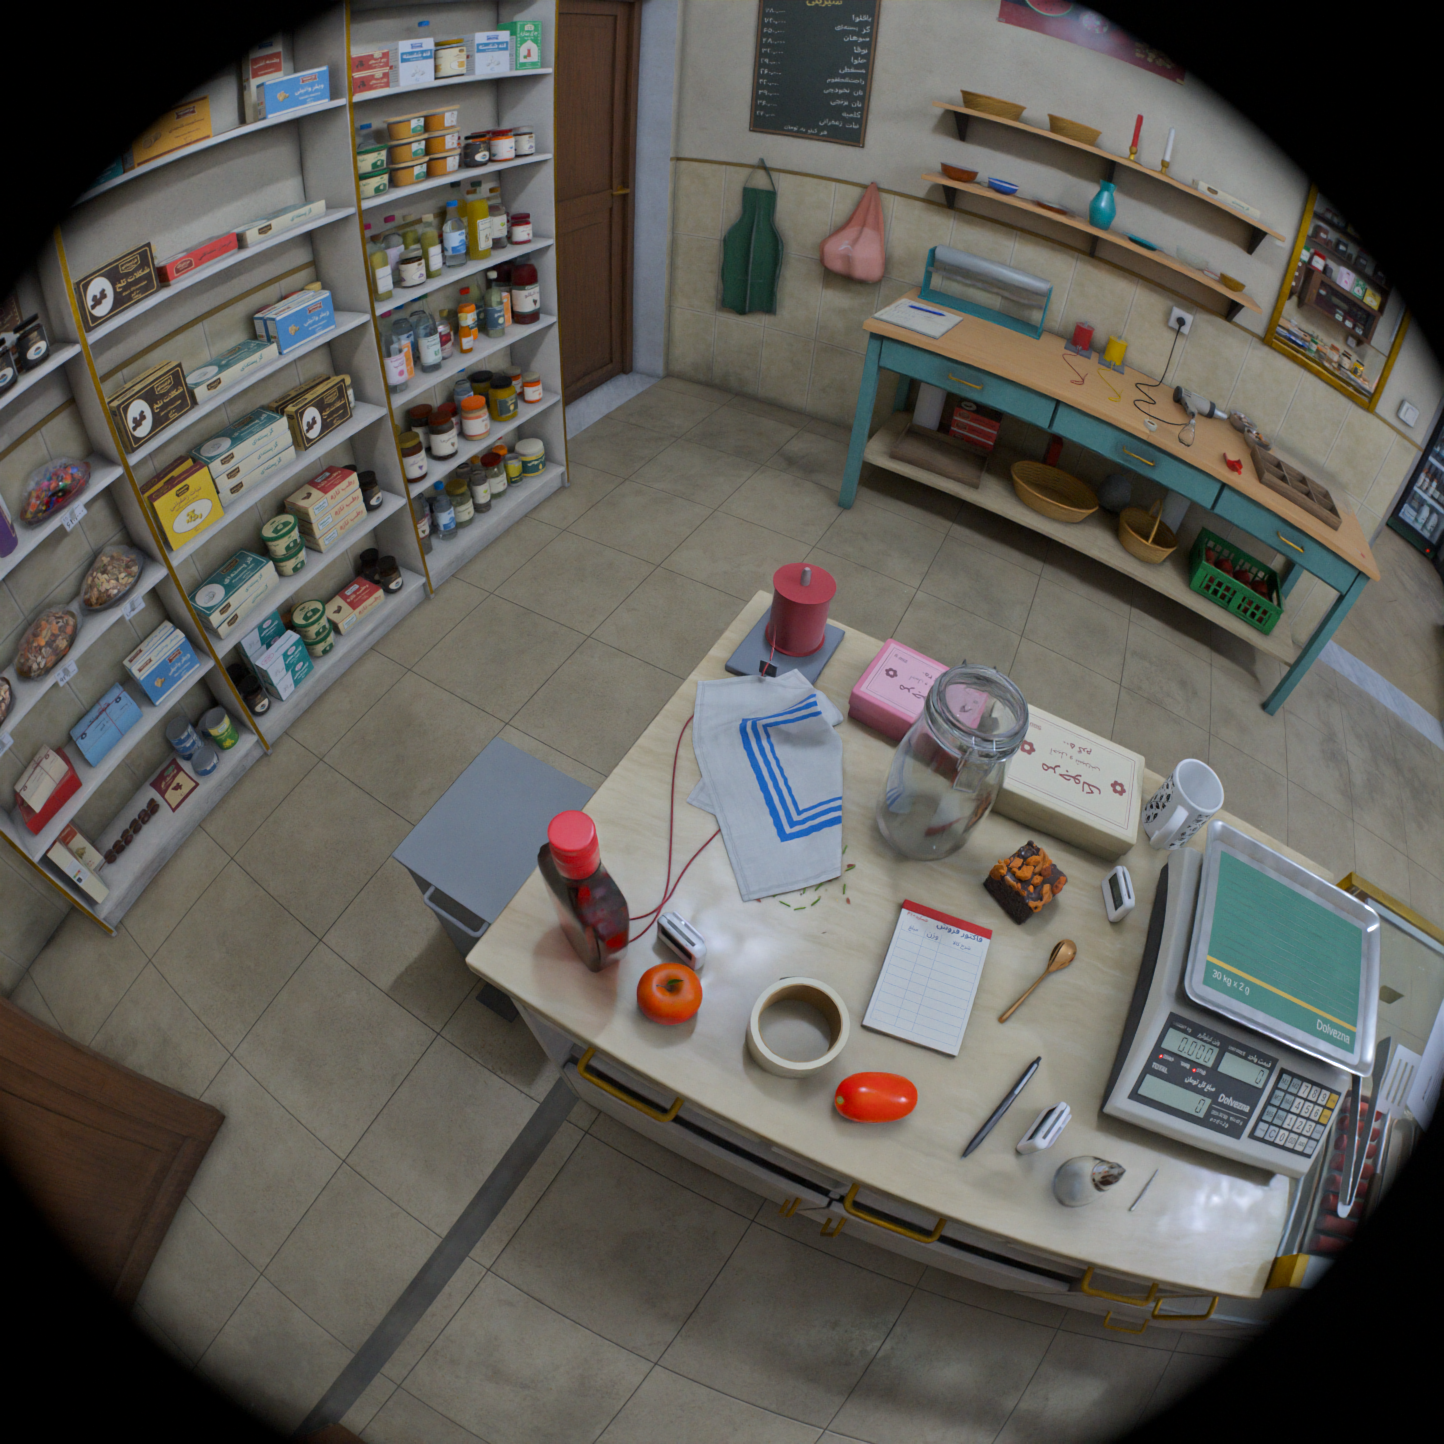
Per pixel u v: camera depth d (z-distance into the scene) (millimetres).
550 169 1746
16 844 1133
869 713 897
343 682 2116
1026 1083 637
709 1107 633
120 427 1086
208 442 1450
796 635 941
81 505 1054
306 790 1871
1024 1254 878
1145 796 871
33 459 1017
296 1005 1498
